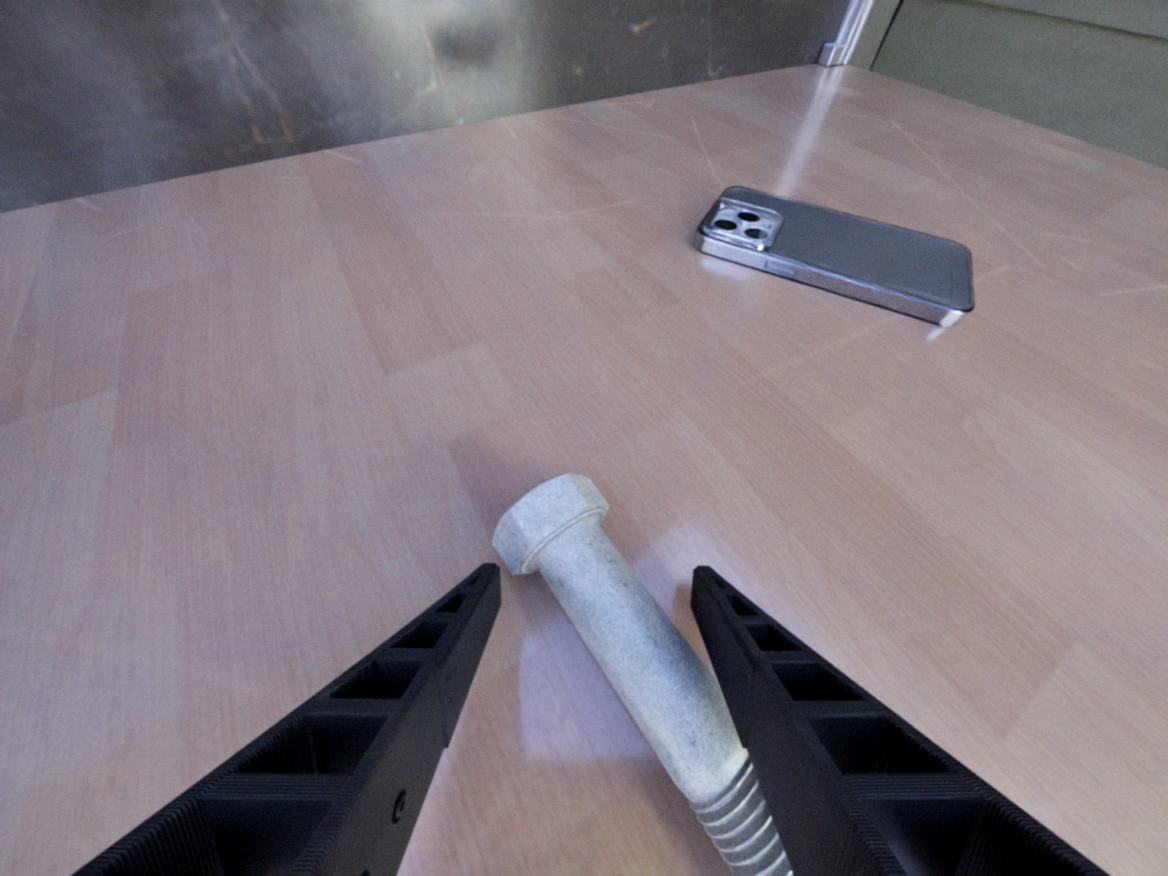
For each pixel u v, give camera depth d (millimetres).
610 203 245
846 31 432
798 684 69
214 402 149
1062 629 111
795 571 118
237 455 136
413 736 56
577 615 91
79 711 94
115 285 188
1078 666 106
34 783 86
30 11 184
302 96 255
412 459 137
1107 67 650
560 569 94
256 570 114
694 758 76
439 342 171
